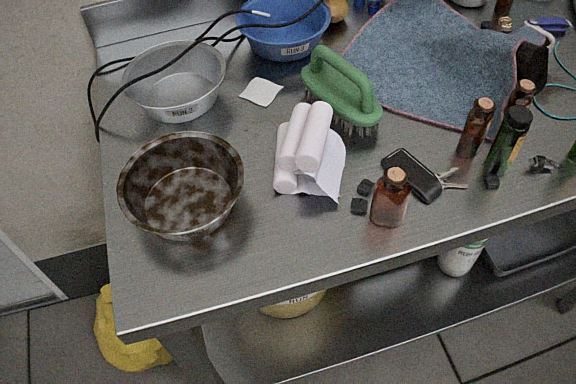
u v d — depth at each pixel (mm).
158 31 819
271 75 735
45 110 888
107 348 1186
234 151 577
